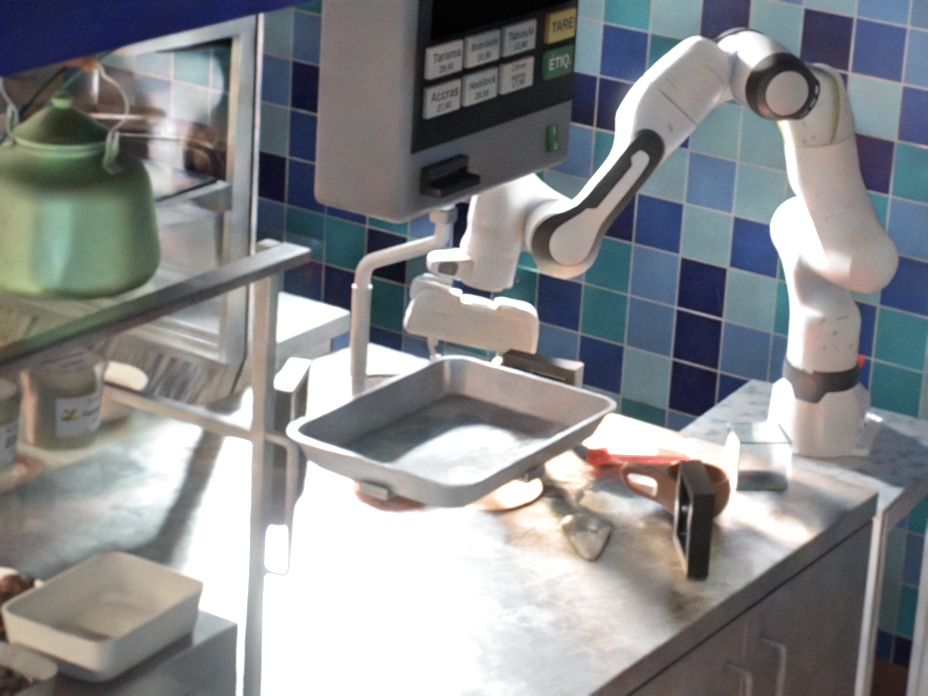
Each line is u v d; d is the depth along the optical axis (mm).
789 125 4038
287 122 5631
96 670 2810
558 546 3583
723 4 5012
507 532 3615
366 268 3283
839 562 3779
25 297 2582
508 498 3719
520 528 3631
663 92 3918
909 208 4898
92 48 2379
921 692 4455
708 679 3472
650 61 5124
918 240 4902
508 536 3603
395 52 2968
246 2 2559
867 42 4870
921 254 4905
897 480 4118
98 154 2617
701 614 3412
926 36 4805
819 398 4170
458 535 3594
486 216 3914
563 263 3858
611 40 5161
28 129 2605
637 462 3731
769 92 3905
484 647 3277
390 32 2965
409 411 3386
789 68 3906
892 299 4957
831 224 4063
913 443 4273
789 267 4176
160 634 2885
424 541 3567
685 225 5162
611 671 3240
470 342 3968
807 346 4159
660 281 5220
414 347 5581
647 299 5246
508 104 3157
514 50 3129
